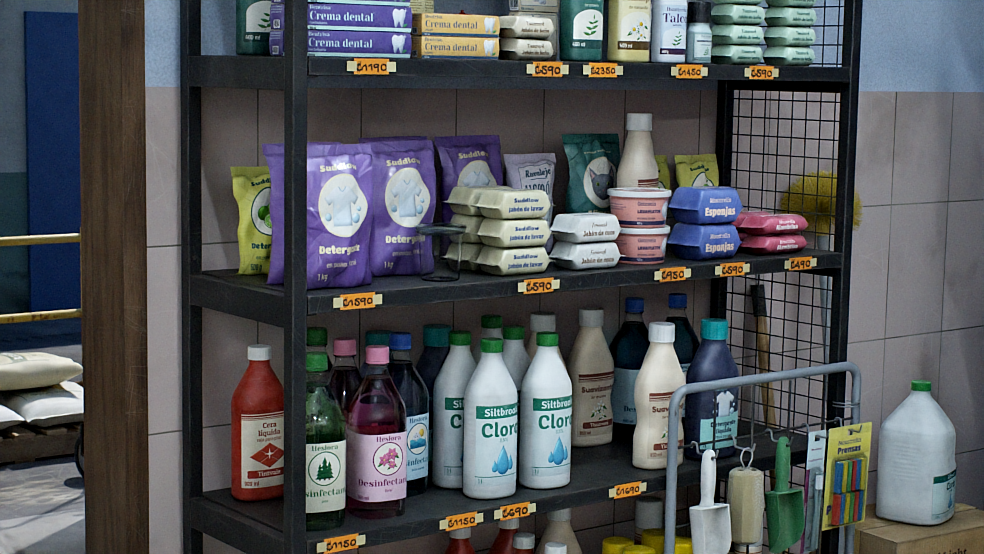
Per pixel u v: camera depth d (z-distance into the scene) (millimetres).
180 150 2658
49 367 7685
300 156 2376
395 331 2950
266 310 2457
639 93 3239
